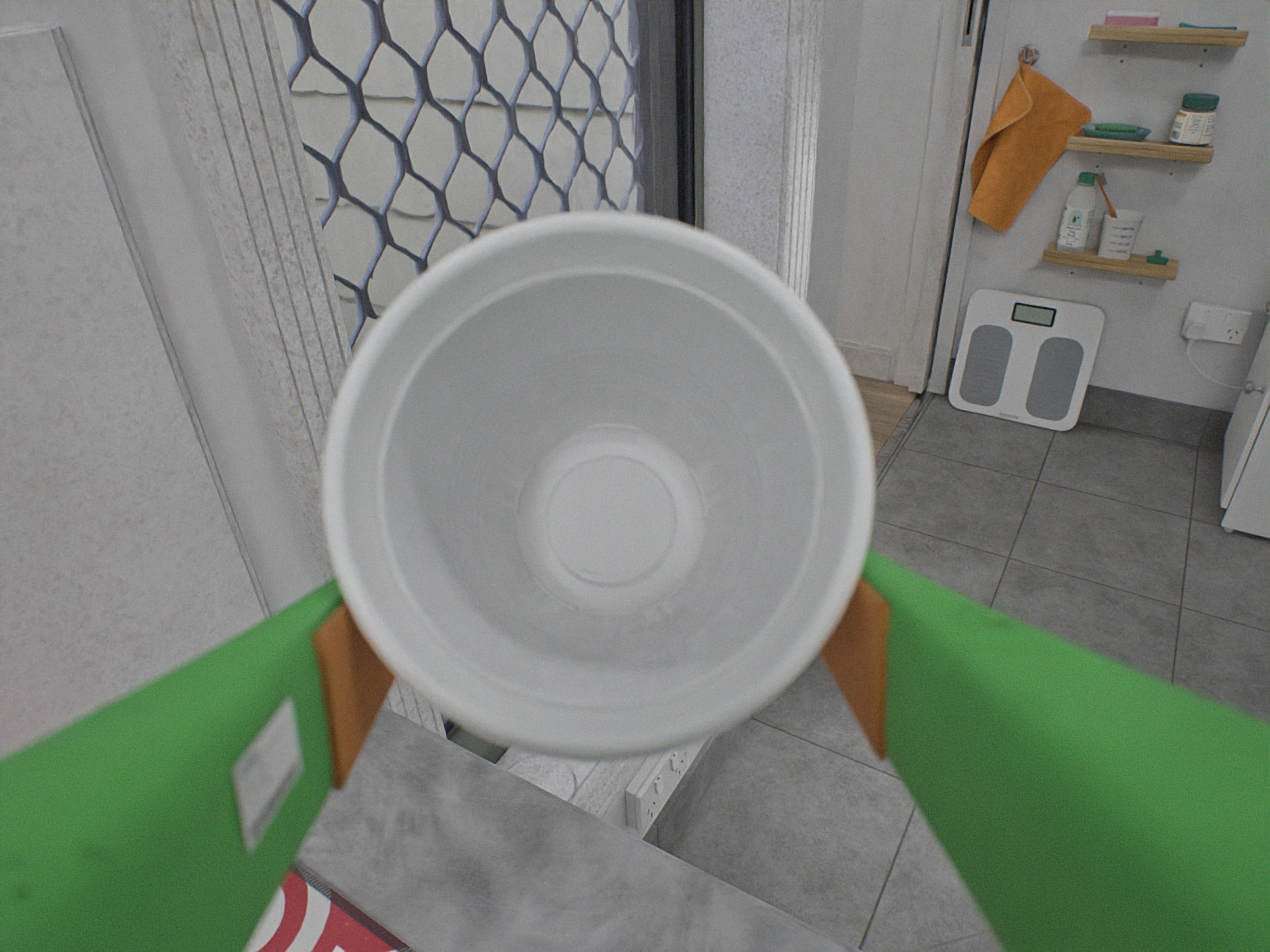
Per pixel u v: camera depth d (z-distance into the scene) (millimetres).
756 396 131
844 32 984
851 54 1021
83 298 338
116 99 337
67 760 67
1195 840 51
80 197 327
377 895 342
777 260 987
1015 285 2005
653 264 117
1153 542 1687
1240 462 1622
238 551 435
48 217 319
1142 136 1674
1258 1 1524
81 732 72
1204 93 1622
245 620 450
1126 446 1976
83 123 321
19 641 350
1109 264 1793
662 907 333
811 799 1248
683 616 159
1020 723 69
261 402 434
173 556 403
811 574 112
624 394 171
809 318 110
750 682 107
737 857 1178
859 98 1978
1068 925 60
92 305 341
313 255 425
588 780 901
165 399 379
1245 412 1703
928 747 88
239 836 76
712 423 158
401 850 358
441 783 385
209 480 410
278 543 467
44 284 324
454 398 134
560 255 116
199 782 70
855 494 108
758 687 105
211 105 353
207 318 396
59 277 328
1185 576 1601
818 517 115
